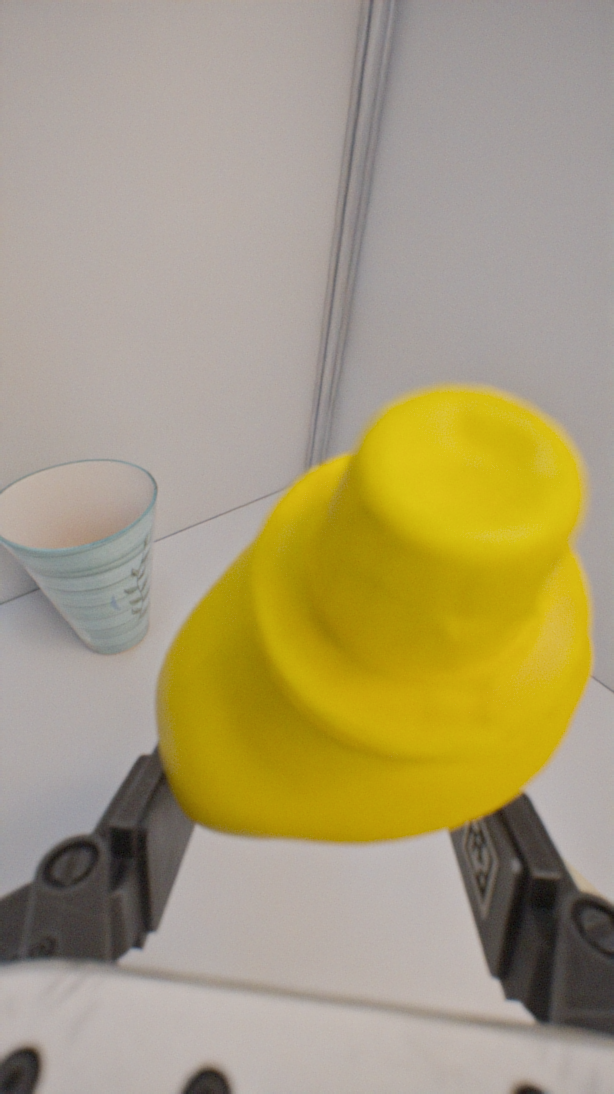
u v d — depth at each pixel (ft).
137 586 1.630
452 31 1.495
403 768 0.178
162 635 1.983
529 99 1.409
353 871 1.388
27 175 1.287
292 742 0.193
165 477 2.233
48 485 1.628
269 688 0.198
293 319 2.188
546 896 0.253
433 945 1.273
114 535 1.371
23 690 1.738
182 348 1.899
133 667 1.853
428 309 1.940
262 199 1.759
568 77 1.322
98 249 1.501
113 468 1.691
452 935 1.293
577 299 1.514
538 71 1.368
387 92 1.727
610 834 1.529
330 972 1.213
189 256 1.704
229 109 1.515
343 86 1.713
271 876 1.361
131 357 1.780
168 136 1.449
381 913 1.317
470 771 0.182
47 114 1.243
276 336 2.180
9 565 1.955
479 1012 1.179
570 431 1.689
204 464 2.351
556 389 1.671
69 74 1.227
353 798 0.189
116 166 1.406
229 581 0.250
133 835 0.273
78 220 1.422
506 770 0.189
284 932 1.267
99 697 1.743
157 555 2.357
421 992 1.198
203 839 1.418
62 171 1.331
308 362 2.415
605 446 1.618
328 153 1.826
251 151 1.634
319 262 2.097
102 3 1.191
